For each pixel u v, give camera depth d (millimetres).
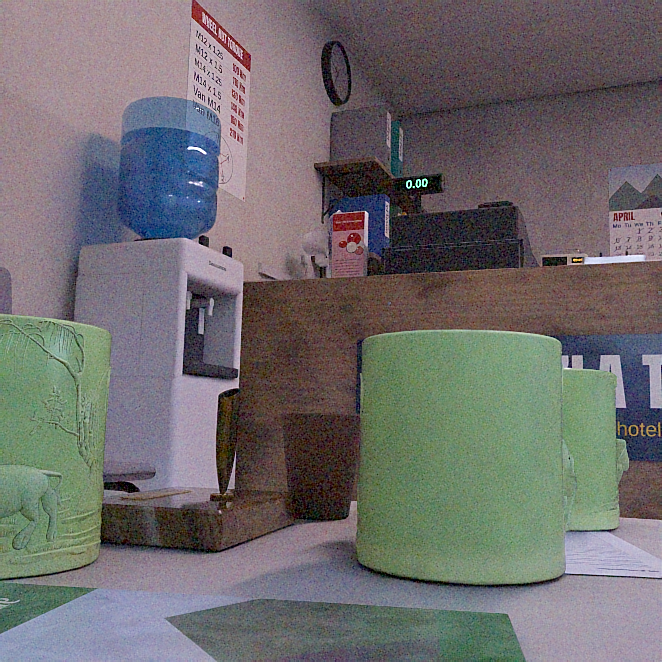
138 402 1808
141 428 1795
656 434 1762
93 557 411
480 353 393
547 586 386
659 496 1750
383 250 2205
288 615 288
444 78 4251
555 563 398
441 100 4536
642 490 1765
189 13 2527
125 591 321
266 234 3019
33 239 1845
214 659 232
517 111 4485
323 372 2111
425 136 4687
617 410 1801
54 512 381
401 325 2042
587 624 311
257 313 2215
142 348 1824
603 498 609
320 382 2110
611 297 1846
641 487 1766
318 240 3076
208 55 2630
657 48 3858
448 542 382
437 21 3661
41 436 381
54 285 1908
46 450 382
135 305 1848
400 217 2230
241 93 2847
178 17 2464
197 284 1919
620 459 646
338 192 3771
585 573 421
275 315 2191
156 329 1816
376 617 289
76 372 399
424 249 2157
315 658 236
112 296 1879
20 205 1809
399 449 402
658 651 275
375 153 3562
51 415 386
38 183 1865
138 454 1789
